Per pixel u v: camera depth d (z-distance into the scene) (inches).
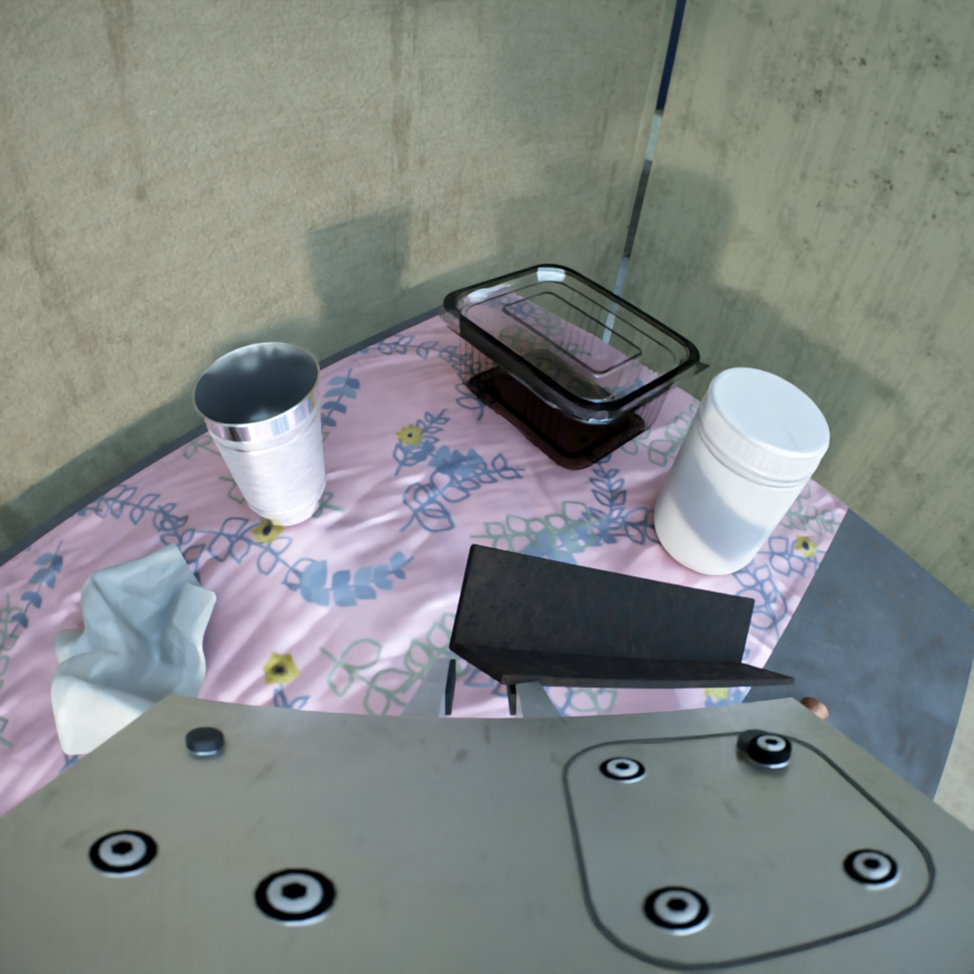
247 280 17.22
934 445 25.16
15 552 12.42
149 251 13.78
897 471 27.85
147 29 9.15
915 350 23.68
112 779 2.21
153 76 10.27
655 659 9.47
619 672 7.69
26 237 10.41
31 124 8.58
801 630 13.18
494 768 2.79
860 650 12.83
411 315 24.63
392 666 11.87
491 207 23.76
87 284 12.78
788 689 12.07
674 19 121.68
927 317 22.24
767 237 27.21
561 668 7.25
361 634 12.30
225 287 16.72
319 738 3.04
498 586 7.90
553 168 24.88
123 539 13.19
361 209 18.84
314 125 15.08
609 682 7.16
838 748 2.66
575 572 8.56
